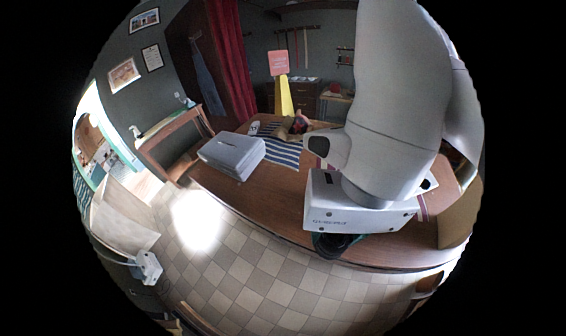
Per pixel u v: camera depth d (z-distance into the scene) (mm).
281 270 752
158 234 908
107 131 1009
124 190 803
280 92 1211
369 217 95
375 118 60
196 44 838
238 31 925
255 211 320
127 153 1589
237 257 845
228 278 703
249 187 381
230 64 1033
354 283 565
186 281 617
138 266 384
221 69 996
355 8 635
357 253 204
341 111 1799
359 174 79
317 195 110
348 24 876
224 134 488
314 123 622
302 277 692
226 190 380
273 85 1584
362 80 65
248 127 670
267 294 608
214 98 1262
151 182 1594
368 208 89
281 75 1103
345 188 110
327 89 1507
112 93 517
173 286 533
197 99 1504
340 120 1841
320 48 1277
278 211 314
